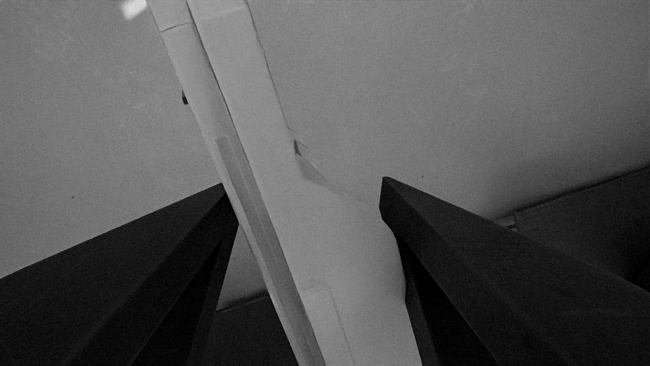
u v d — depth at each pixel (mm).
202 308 83
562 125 429
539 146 436
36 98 384
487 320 58
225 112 77
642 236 432
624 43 402
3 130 392
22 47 367
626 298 53
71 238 439
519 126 427
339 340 92
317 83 396
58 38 366
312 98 401
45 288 54
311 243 83
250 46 66
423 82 403
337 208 82
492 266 62
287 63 387
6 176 409
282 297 98
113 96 388
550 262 62
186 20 69
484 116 420
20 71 374
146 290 58
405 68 397
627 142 442
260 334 445
